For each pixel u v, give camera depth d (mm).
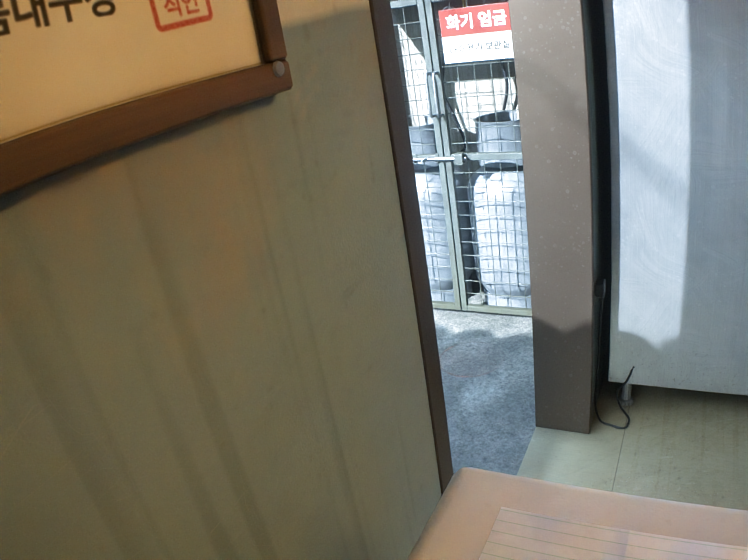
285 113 312
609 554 287
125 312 229
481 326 2203
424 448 516
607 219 1604
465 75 2286
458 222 2100
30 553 191
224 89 252
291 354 332
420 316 483
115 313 225
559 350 1502
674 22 1144
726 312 1368
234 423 292
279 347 322
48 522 198
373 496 435
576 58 1170
